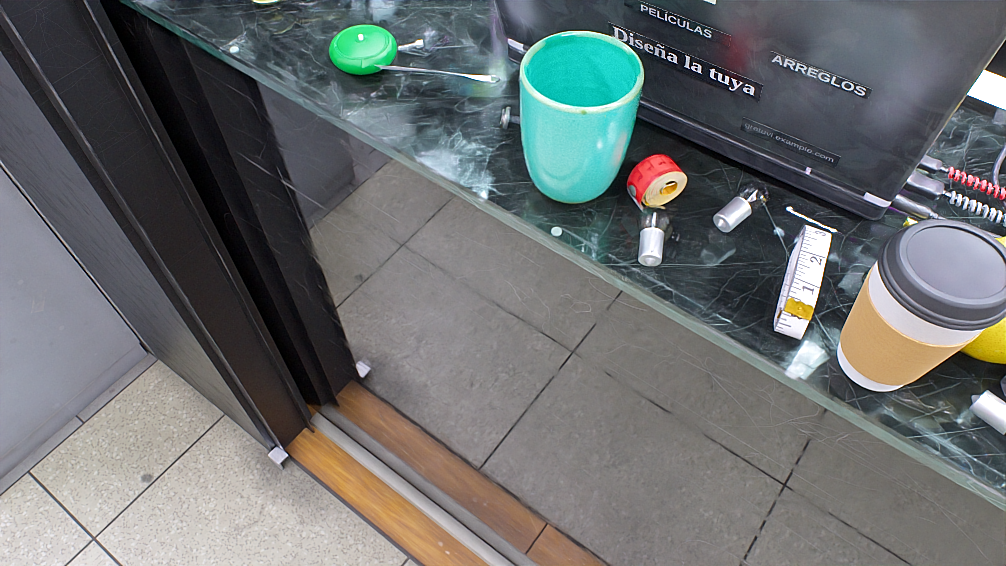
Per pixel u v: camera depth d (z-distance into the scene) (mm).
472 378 833
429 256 687
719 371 519
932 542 498
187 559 1361
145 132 842
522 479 971
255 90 678
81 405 1529
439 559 1358
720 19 443
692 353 524
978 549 472
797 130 491
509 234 570
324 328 1073
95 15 730
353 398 1253
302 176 746
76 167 808
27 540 1384
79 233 1109
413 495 1422
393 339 913
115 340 1514
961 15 346
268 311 1212
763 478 581
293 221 850
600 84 518
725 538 701
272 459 1439
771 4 409
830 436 489
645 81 546
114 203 859
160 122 855
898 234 386
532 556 1220
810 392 451
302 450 1483
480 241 607
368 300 873
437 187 591
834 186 520
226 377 1208
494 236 587
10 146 974
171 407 1541
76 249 1247
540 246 554
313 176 728
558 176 501
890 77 405
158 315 1173
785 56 437
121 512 1415
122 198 833
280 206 844
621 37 515
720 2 431
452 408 952
